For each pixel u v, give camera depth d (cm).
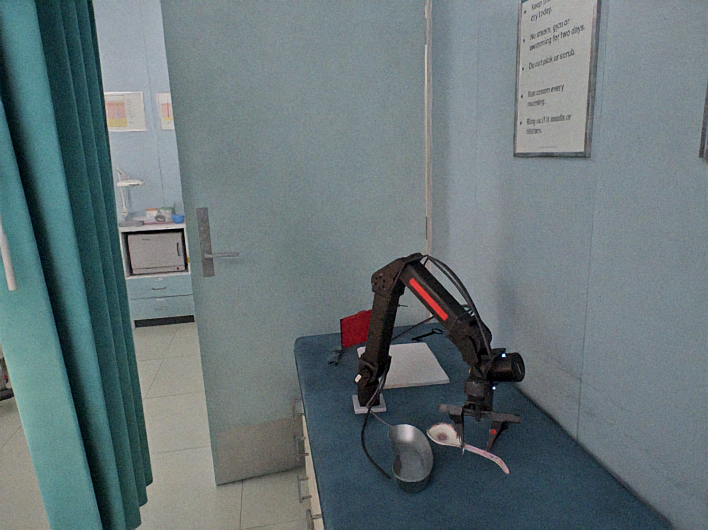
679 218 84.1
